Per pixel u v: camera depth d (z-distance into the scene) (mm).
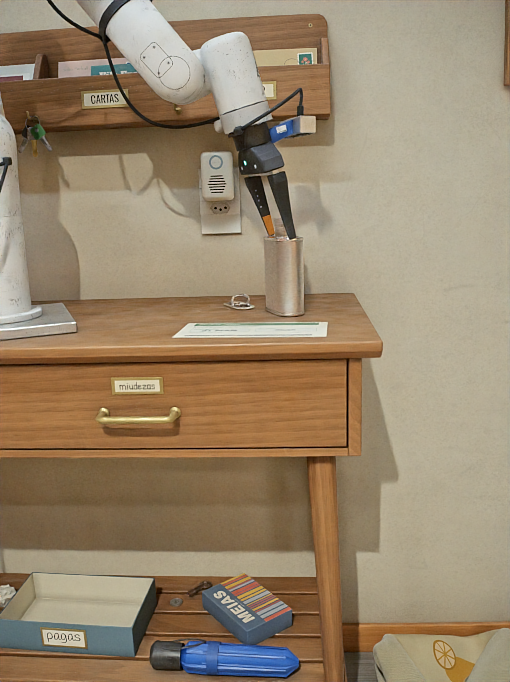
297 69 1073
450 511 1318
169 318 1024
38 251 1247
